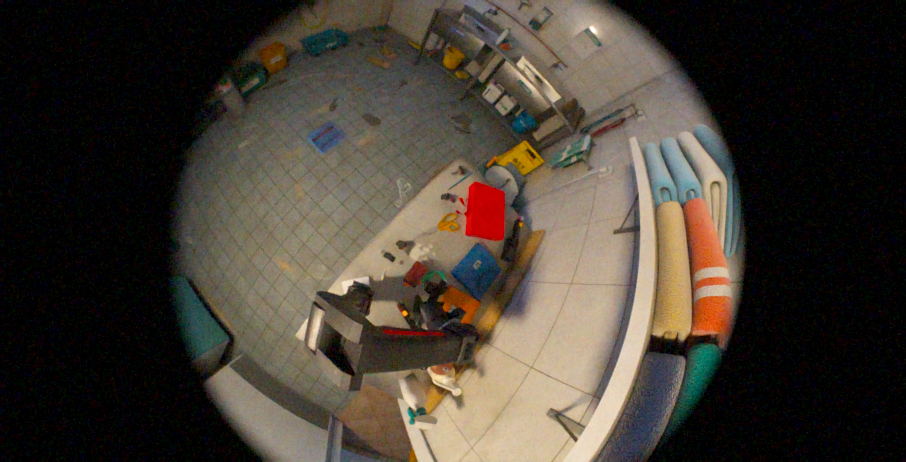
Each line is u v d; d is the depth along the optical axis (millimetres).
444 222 697
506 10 980
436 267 676
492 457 265
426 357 233
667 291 125
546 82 1516
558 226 799
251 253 918
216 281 714
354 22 1199
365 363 158
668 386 67
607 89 1169
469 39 1212
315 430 702
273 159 1029
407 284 610
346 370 173
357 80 1395
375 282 577
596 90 1264
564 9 695
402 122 1591
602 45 809
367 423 1105
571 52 1080
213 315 646
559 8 710
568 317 454
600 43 806
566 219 782
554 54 1195
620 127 845
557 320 477
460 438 363
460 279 686
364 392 1168
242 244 880
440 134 1764
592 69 1100
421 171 1629
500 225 757
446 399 531
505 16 1054
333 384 1070
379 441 1098
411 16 1386
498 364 516
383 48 1500
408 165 1580
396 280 608
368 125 1437
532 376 399
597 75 1119
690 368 60
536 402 330
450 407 490
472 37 1178
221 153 739
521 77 1349
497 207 761
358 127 1394
